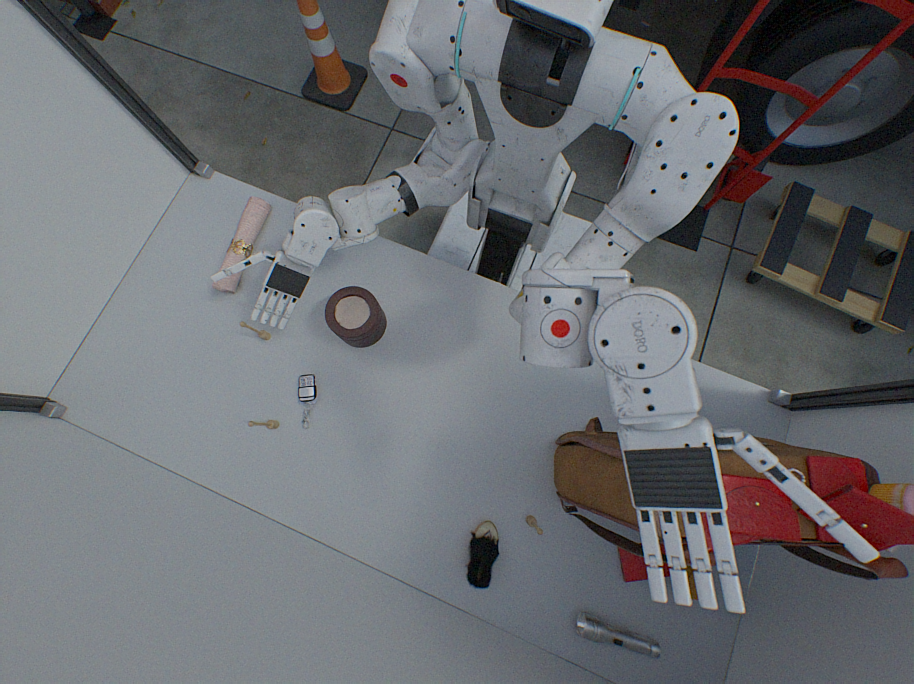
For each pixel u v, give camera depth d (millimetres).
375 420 877
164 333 923
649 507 367
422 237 1743
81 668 347
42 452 697
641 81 487
